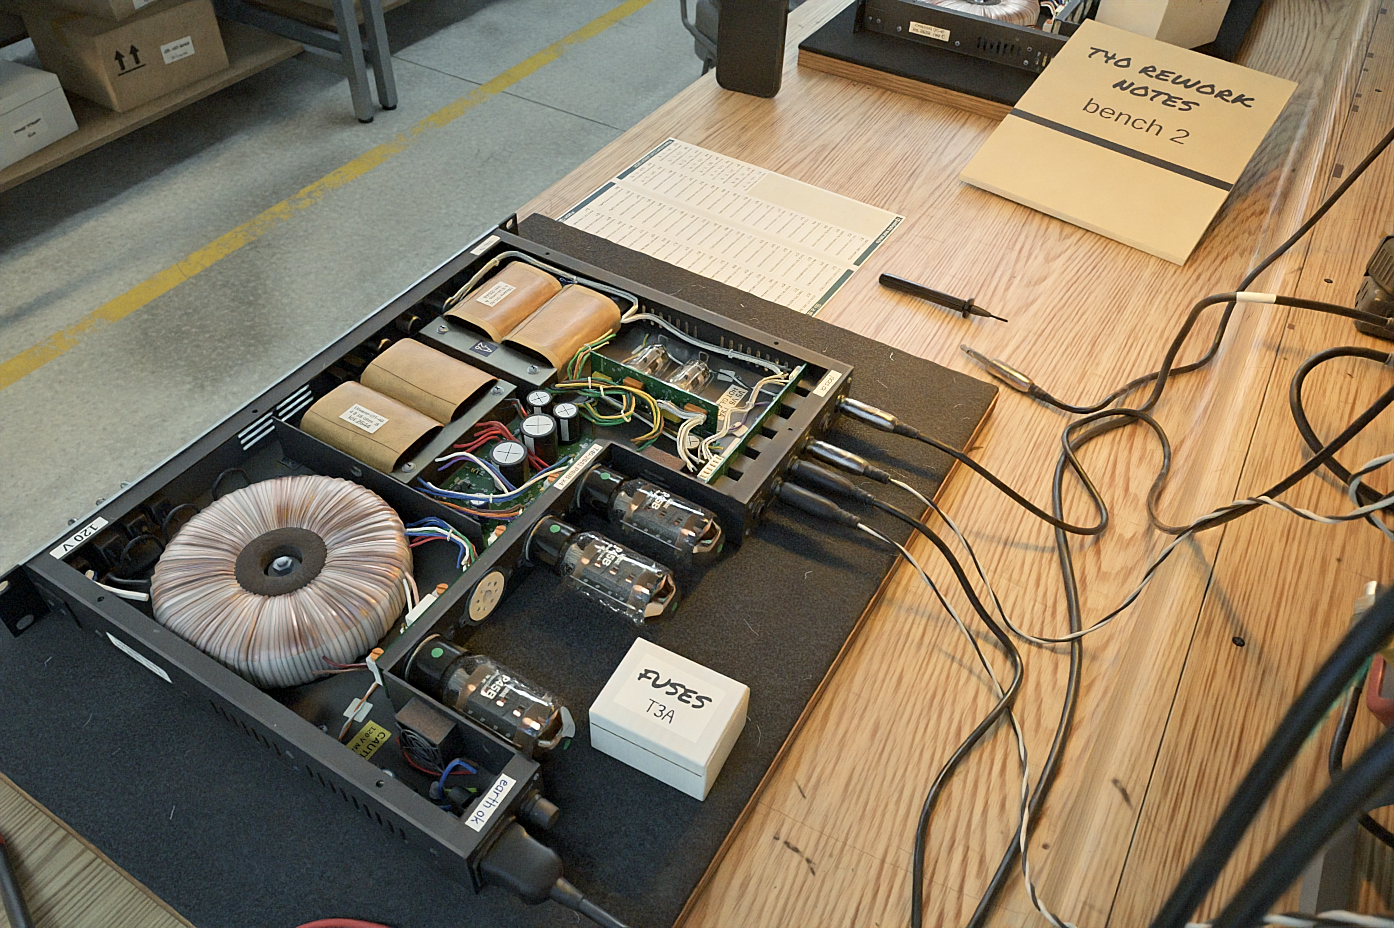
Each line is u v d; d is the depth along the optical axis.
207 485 0.691
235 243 2.533
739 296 0.871
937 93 1.188
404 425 0.691
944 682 0.638
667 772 0.545
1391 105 1.037
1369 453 0.672
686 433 0.697
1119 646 0.658
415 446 0.693
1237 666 0.550
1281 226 0.941
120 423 2.072
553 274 0.835
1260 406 0.710
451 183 2.766
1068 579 0.691
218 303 2.362
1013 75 1.195
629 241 0.972
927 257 0.970
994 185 1.041
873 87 1.222
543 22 3.533
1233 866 0.472
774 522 0.691
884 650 0.653
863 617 0.648
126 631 0.563
